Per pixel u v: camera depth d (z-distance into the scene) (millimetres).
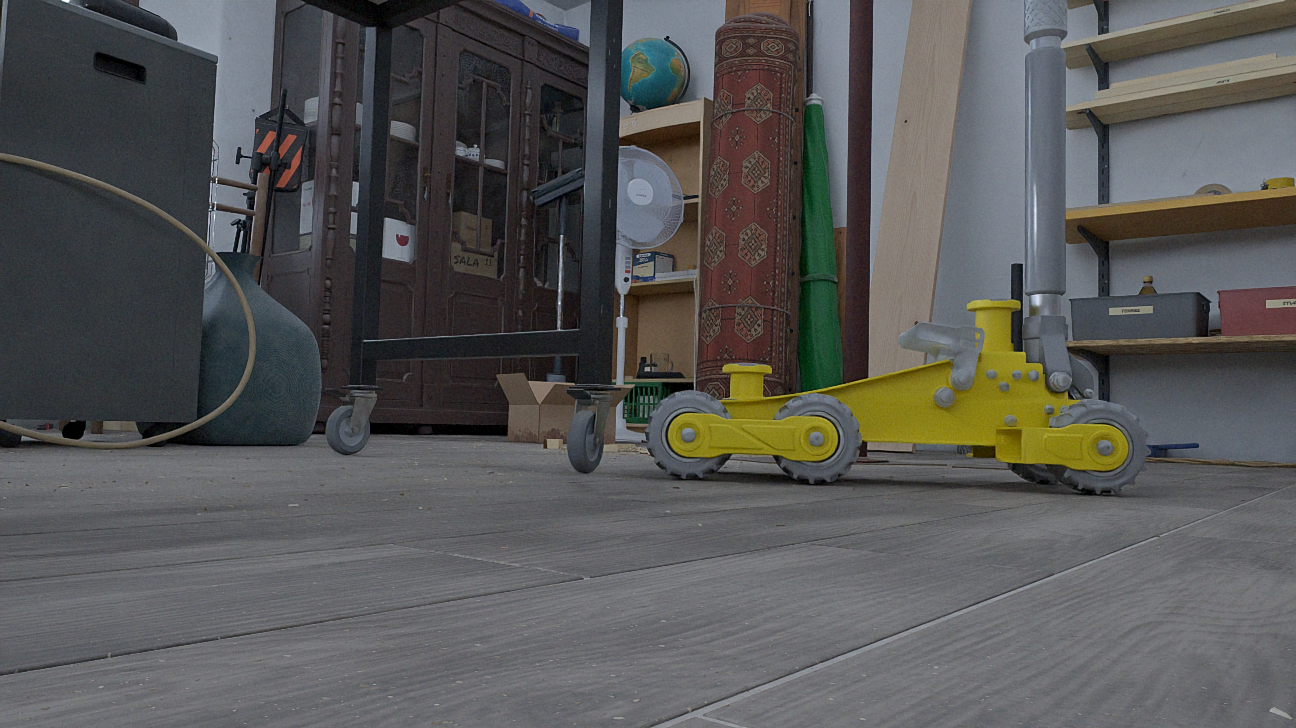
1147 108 3379
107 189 1843
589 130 1533
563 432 3263
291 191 3793
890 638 376
